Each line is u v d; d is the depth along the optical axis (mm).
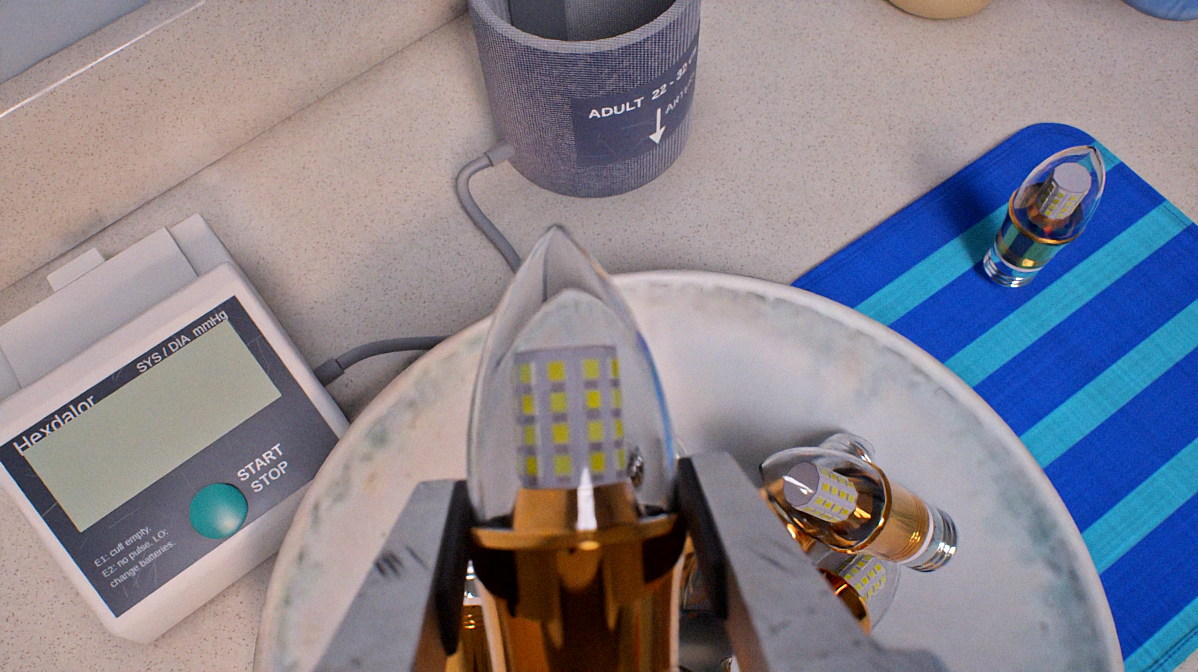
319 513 359
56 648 421
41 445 388
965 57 548
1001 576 355
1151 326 461
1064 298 471
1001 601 353
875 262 485
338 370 449
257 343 412
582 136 466
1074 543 337
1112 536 417
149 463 396
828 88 542
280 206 524
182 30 464
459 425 394
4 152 449
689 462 154
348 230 515
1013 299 472
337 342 484
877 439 388
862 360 388
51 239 504
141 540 393
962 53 549
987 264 465
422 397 385
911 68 546
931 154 518
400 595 120
